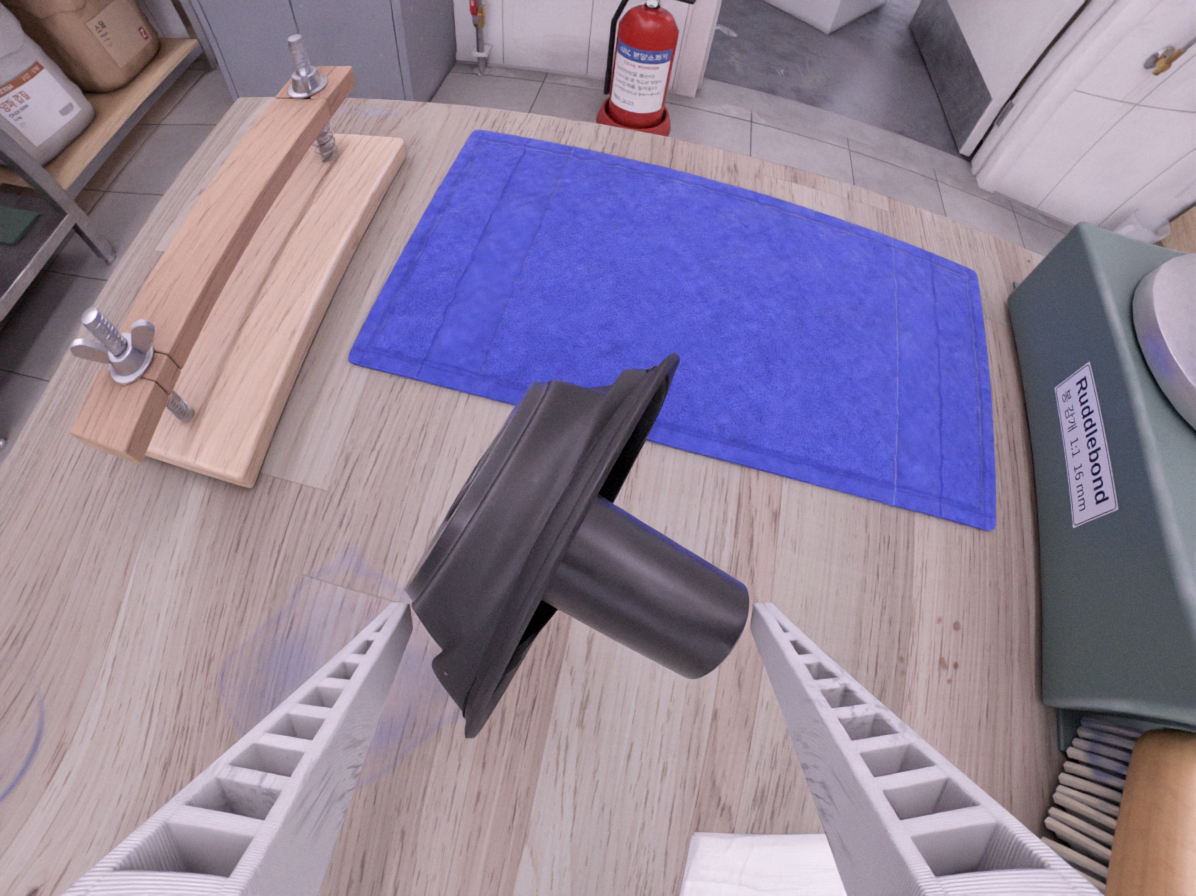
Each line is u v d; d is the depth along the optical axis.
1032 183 1.511
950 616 0.253
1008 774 0.221
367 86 1.385
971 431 0.293
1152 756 0.189
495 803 0.213
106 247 1.227
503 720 0.227
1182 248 1.401
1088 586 0.221
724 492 0.273
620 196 0.341
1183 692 0.172
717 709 0.234
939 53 1.773
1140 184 1.396
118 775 0.198
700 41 1.435
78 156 1.260
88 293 1.228
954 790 0.062
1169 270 0.231
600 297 0.310
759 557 0.262
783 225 0.341
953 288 0.335
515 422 0.103
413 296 0.303
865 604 0.255
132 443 0.195
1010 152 1.439
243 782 0.063
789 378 0.298
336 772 0.075
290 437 0.270
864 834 0.061
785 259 0.330
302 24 1.206
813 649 0.102
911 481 0.279
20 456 0.252
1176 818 0.175
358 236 0.313
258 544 0.248
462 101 1.546
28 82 1.147
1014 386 0.311
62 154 1.261
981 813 0.056
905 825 0.057
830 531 0.268
